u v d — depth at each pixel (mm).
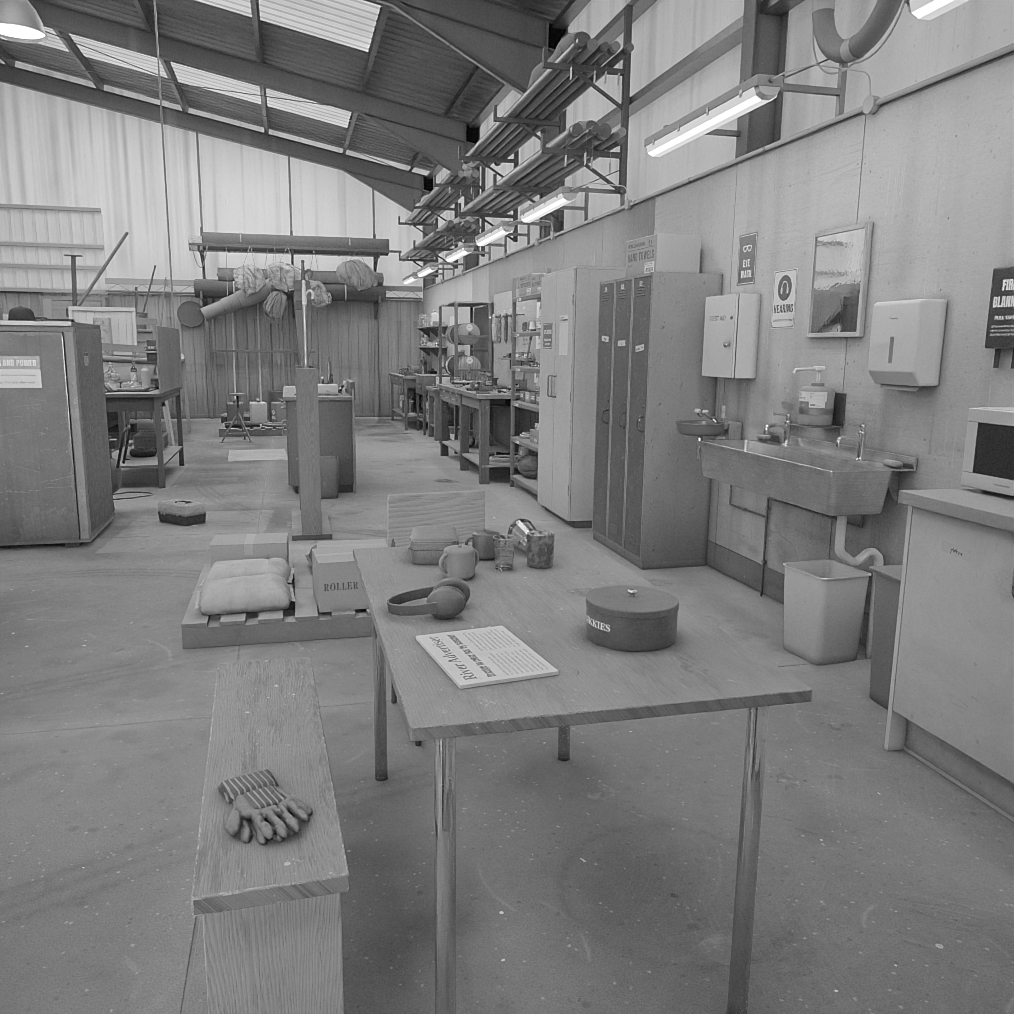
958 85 3291
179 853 2312
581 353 6281
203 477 8843
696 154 5876
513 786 2684
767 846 2374
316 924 1560
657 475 5243
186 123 14844
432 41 9830
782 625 4282
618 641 1769
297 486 7910
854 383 3958
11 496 5573
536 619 1969
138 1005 1780
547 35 8303
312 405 5886
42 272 14843
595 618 1800
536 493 7563
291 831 1593
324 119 14032
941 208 3398
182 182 15171
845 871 2264
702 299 5105
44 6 10679
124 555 5555
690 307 5096
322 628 3991
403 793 2635
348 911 2082
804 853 2343
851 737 3049
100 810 2521
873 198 3787
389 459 10402
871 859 2318
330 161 15516
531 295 7504
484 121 11951
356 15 9542
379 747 2686
